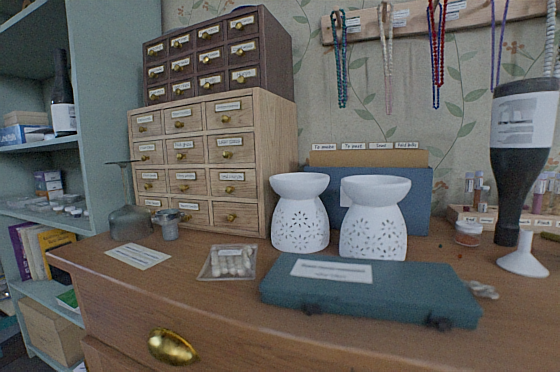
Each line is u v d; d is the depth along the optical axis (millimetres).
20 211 797
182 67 522
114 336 402
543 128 287
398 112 527
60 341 859
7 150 729
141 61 661
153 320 338
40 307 912
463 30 445
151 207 560
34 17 561
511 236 335
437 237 403
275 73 493
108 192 591
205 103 458
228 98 440
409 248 372
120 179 624
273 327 224
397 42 499
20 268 943
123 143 628
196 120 470
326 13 546
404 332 201
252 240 450
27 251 940
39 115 890
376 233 315
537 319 198
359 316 227
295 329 219
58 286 921
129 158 649
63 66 603
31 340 993
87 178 538
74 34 484
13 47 704
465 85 462
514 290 240
